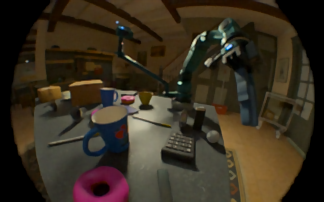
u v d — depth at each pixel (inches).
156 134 12.81
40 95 18.59
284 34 43.18
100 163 7.25
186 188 5.88
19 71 65.45
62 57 74.06
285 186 15.09
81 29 82.47
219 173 6.94
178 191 5.66
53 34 54.49
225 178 6.33
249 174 29.16
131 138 11.52
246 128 69.66
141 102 24.09
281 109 59.59
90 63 107.43
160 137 12.23
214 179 6.42
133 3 61.97
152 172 7.26
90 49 98.53
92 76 115.62
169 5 59.22
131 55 183.06
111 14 75.29
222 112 98.87
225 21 6.39
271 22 42.20
